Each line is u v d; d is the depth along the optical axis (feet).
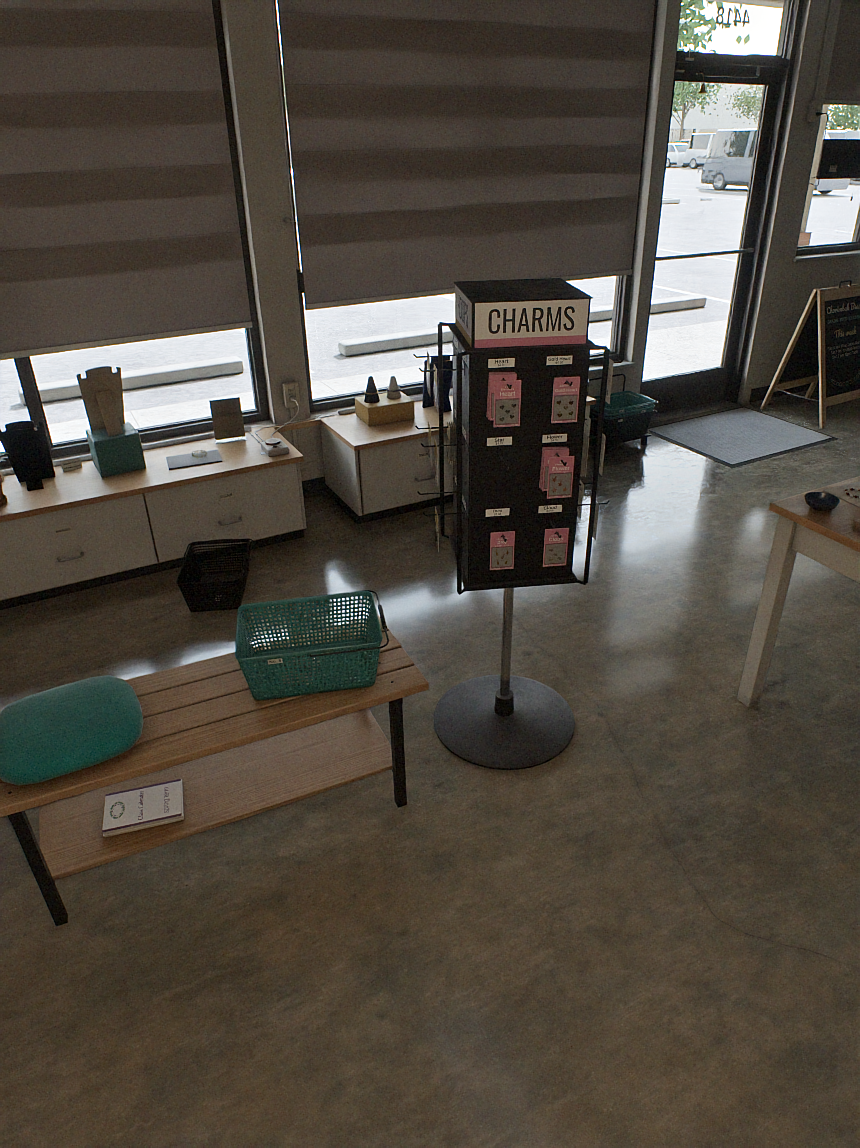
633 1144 4.864
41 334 10.947
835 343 16.448
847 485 7.881
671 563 11.585
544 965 5.986
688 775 7.749
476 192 13.093
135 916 6.427
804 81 15.090
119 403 11.147
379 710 8.737
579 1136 4.915
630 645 9.750
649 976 5.881
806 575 11.195
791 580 11.079
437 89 12.039
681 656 9.522
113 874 6.807
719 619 10.228
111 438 10.881
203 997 5.797
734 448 15.696
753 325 17.489
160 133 10.555
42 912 6.464
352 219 12.312
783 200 16.193
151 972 5.980
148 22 9.927
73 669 9.513
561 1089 5.175
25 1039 5.511
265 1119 5.039
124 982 5.906
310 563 11.796
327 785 7.083
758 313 17.305
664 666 9.351
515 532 6.805
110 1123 5.016
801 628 10.001
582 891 6.577
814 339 17.165
